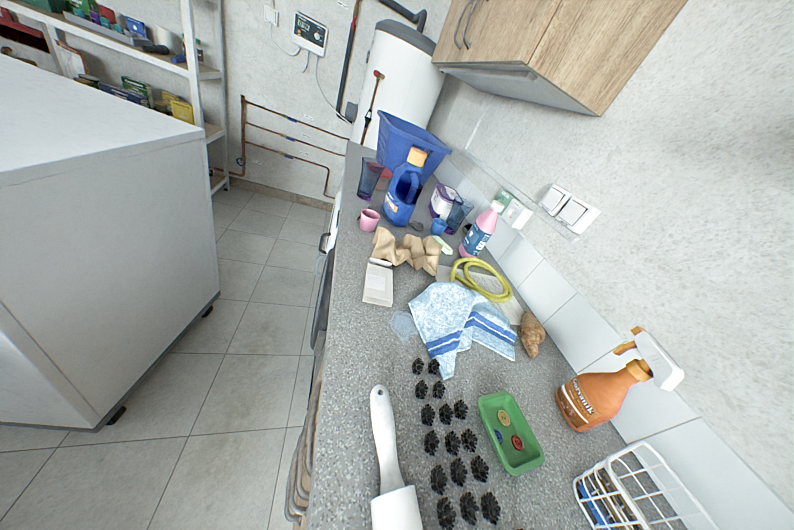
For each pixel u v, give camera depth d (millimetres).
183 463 822
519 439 400
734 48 466
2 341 465
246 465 876
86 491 710
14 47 1434
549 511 341
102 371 692
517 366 541
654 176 544
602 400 427
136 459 790
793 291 362
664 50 571
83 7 1306
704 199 465
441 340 491
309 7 1568
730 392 397
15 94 553
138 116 691
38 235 462
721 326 418
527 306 768
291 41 1652
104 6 1407
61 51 1370
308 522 260
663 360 373
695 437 413
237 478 844
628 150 602
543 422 453
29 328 492
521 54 561
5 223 414
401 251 640
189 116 1533
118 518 696
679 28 552
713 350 421
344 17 1629
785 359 357
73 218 509
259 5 1521
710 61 494
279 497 848
